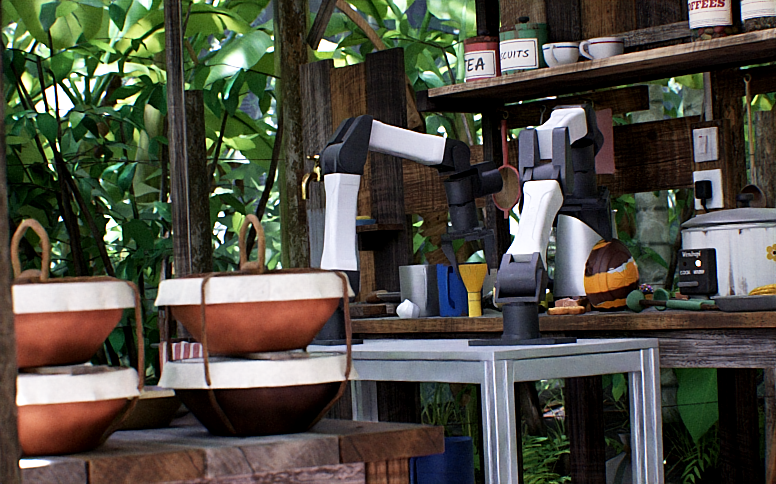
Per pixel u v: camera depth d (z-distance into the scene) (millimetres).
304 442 1796
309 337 1884
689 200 7719
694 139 4207
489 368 3164
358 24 6656
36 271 1757
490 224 4668
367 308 4515
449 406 8152
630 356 3313
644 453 3325
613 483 3995
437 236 6588
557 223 4161
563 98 4455
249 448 1762
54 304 1674
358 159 3916
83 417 1704
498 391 3158
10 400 1337
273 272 1894
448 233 4131
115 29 10630
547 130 3593
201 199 5590
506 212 4570
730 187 4145
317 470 1849
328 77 5451
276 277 1819
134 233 6157
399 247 5195
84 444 1732
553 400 8297
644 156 4398
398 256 5200
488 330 3932
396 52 5179
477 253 6927
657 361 3343
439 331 4069
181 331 5474
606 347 3283
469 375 3216
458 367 3242
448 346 3476
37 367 1725
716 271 3672
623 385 6820
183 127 5497
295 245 5608
